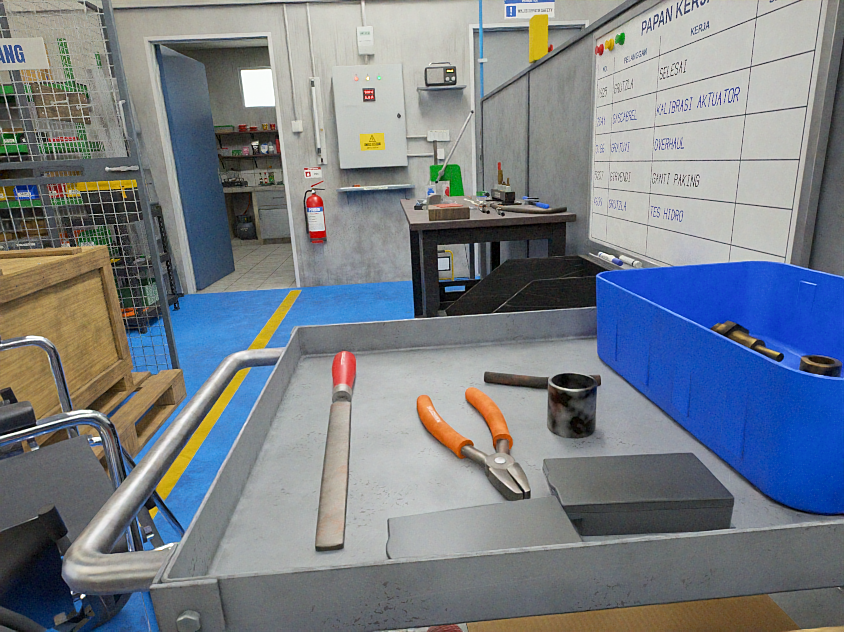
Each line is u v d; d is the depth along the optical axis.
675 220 1.201
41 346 1.123
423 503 0.386
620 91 1.432
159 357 3.213
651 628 0.667
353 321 3.748
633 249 1.418
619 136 1.456
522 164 2.586
